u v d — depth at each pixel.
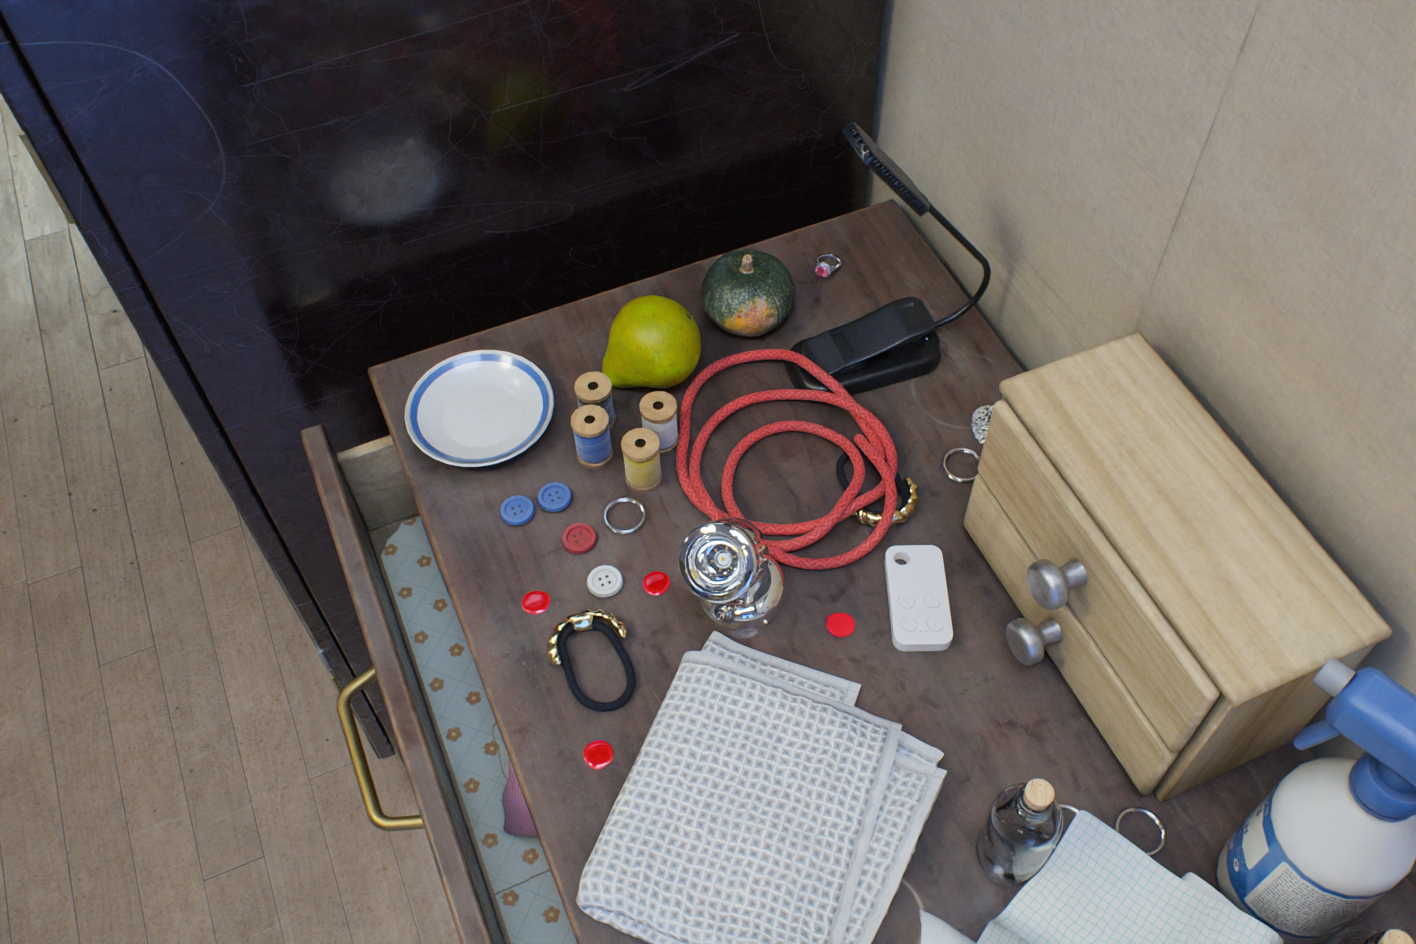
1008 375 0.980
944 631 0.839
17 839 1.613
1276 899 0.691
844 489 0.913
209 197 0.874
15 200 2.293
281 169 0.881
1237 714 0.689
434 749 0.881
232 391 1.017
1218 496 0.732
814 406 0.963
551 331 1.009
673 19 0.921
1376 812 0.619
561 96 0.932
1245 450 0.779
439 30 0.850
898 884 0.739
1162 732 0.725
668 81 0.962
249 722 1.703
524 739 0.809
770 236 1.142
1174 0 0.702
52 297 2.155
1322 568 0.704
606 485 0.922
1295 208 0.670
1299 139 0.651
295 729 1.697
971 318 1.014
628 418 0.958
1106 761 0.798
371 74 0.854
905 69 1.019
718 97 0.994
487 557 0.888
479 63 0.882
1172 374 0.785
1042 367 0.789
